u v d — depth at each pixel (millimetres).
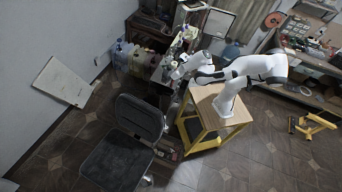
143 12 2477
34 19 1167
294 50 2129
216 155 1971
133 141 1427
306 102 2504
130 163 1311
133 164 1310
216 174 1837
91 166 1250
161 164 1784
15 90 1231
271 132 2319
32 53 1246
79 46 1697
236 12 2408
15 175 1512
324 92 2660
